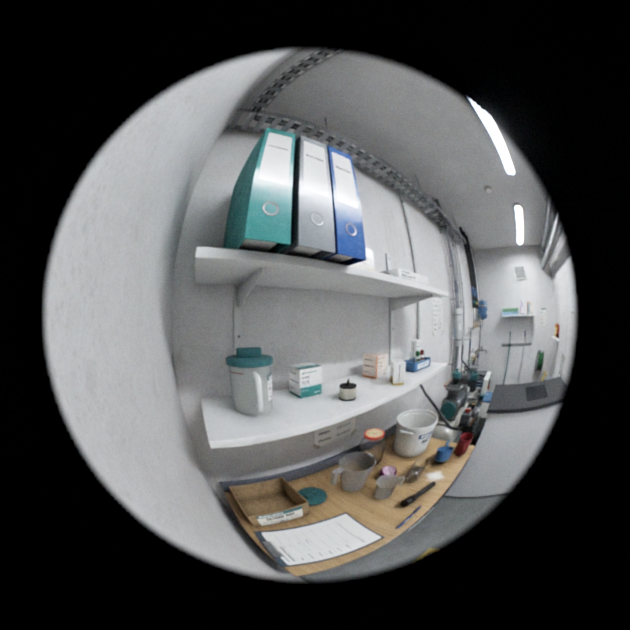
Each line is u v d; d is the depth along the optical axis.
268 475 0.571
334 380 0.704
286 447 0.621
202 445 0.466
